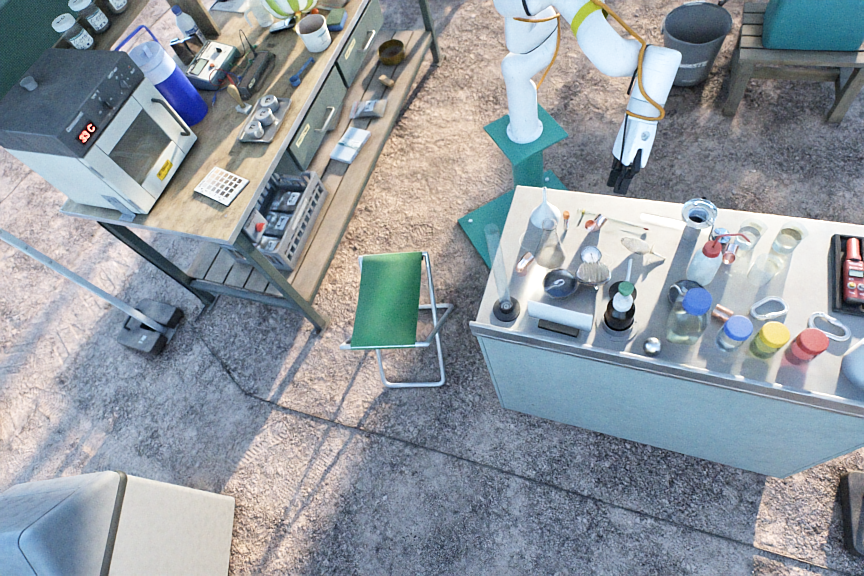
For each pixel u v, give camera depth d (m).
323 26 1.892
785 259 1.230
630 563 1.668
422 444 1.984
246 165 1.739
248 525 1.972
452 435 1.977
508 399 1.787
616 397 1.419
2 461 2.329
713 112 2.450
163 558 1.592
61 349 2.568
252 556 1.915
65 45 1.732
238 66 1.989
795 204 2.142
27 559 1.227
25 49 1.703
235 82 1.971
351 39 2.083
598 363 1.238
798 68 2.308
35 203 3.155
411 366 2.146
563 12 1.156
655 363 1.128
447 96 2.869
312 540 1.899
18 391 2.498
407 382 2.116
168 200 1.735
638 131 1.109
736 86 2.276
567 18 1.156
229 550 1.922
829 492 1.650
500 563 1.742
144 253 2.103
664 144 2.419
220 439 2.164
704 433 1.463
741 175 2.258
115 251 2.818
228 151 1.791
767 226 1.279
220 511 1.909
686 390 1.220
